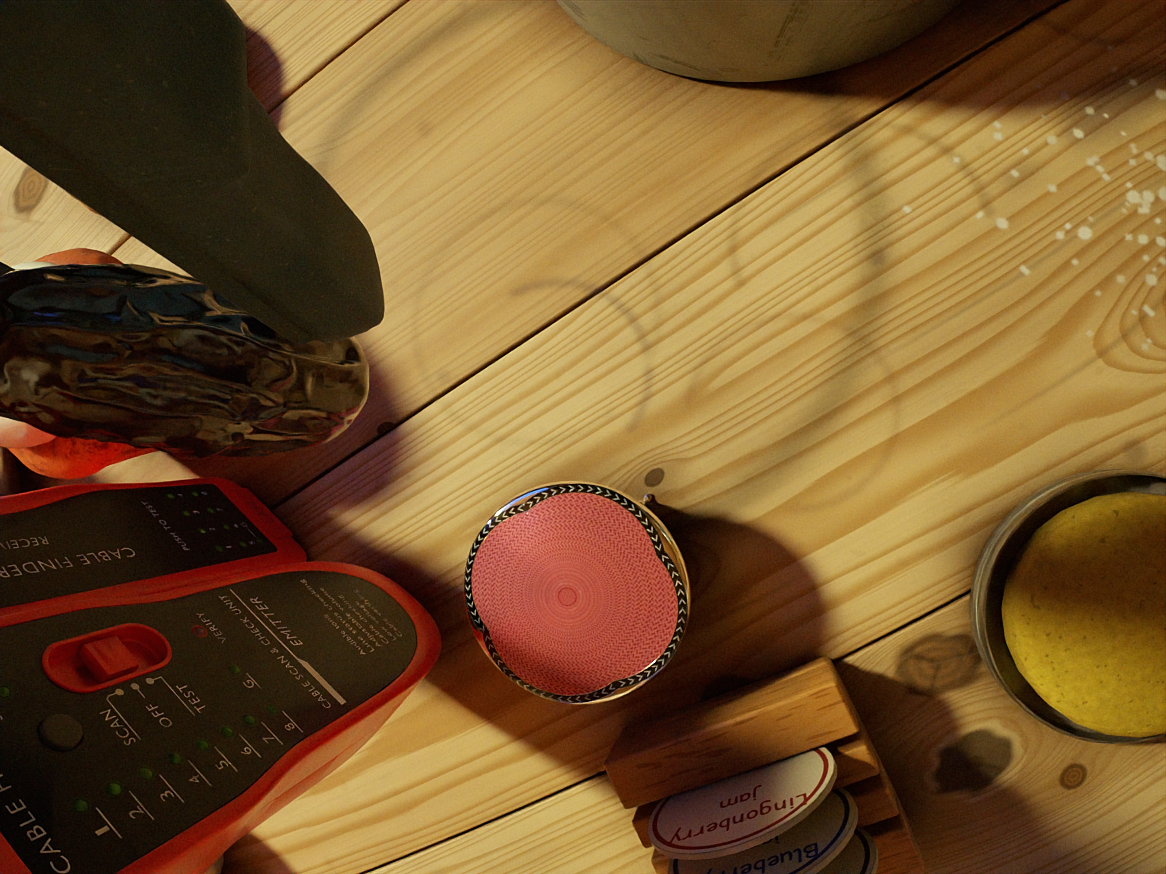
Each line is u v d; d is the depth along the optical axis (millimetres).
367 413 219
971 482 174
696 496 192
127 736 102
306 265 69
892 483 179
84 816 86
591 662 169
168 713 111
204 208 54
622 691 168
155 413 75
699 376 192
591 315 200
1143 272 163
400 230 216
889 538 179
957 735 174
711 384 191
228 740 115
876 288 180
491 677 207
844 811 149
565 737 201
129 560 163
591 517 170
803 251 185
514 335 206
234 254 62
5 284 63
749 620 188
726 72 182
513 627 174
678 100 194
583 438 201
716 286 191
